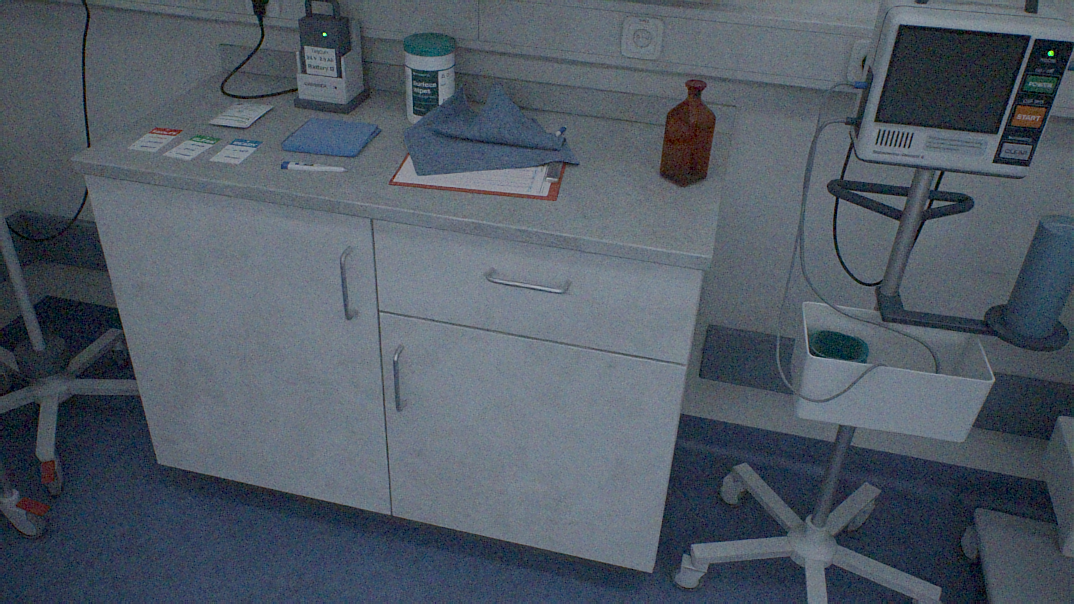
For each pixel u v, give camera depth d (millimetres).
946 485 2282
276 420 1954
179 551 2048
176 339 1899
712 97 1909
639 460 1756
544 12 1839
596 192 1657
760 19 1742
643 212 1596
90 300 2703
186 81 2212
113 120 2329
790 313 2136
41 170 2480
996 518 2026
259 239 1700
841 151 1901
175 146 1761
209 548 2059
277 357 1853
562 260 1558
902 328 1614
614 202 1625
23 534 2066
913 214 1509
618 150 1826
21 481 2214
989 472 2230
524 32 1872
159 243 1768
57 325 2769
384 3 1914
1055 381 2058
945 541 2161
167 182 1668
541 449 1805
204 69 2181
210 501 2182
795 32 1739
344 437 1929
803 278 2079
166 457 2116
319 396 1882
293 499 2192
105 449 2321
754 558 1950
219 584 1975
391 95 2044
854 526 2140
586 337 1632
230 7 2009
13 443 2327
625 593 1996
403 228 1605
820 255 2038
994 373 2071
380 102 2004
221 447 2048
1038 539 1977
